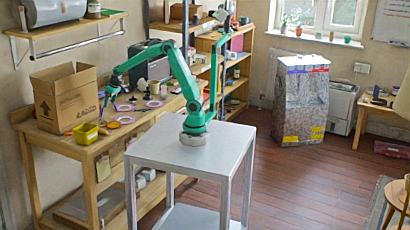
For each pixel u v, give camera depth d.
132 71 3.018
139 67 2.973
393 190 2.616
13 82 2.443
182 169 2.146
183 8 3.154
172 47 2.176
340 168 3.845
